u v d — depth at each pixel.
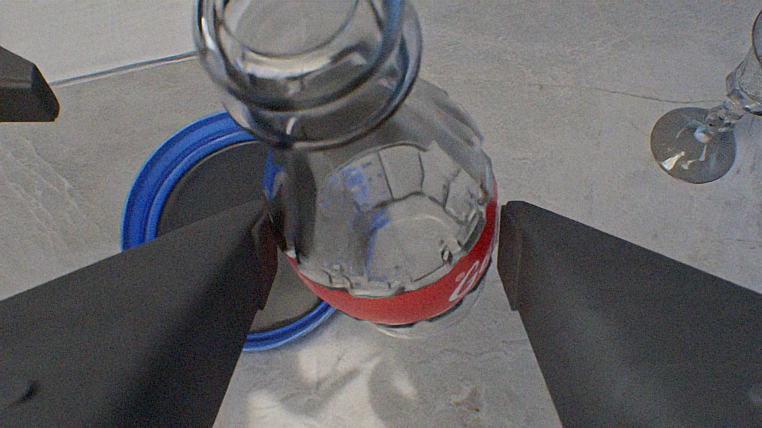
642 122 0.462
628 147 0.457
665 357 0.069
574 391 0.083
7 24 0.509
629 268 0.094
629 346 0.072
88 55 0.501
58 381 0.065
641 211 0.443
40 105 0.123
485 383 0.418
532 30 0.489
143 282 0.090
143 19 0.503
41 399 0.062
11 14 0.512
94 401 0.062
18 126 0.498
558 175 0.455
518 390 0.415
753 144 0.451
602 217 0.444
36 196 0.480
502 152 0.463
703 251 0.432
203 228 0.114
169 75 0.501
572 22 0.489
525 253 0.113
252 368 0.432
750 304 0.081
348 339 0.433
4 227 0.475
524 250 0.114
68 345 0.072
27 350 0.071
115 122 0.493
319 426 0.418
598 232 0.111
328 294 0.126
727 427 0.057
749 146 0.451
